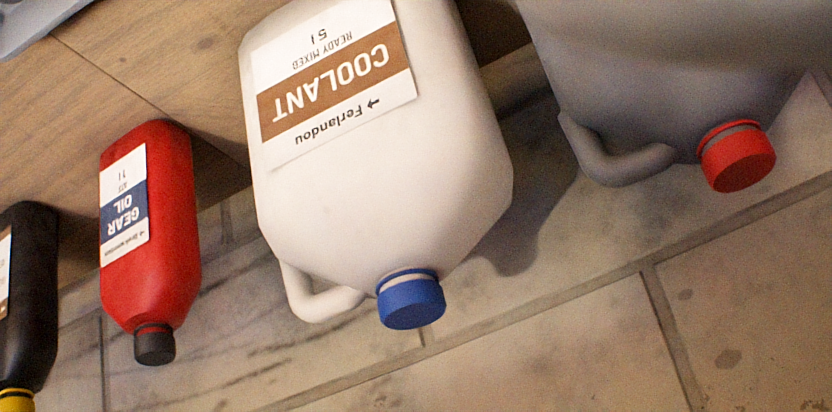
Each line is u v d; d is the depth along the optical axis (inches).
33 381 29.99
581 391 27.83
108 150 31.07
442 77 23.31
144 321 27.23
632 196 29.74
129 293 27.37
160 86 29.22
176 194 29.18
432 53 23.79
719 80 19.47
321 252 23.29
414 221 22.34
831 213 25.86
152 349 26.61
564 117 22.35
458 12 28.04
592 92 20.64
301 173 23.65
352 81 24.10
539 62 34.03
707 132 20.12
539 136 32.68
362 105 23.54
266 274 36.69
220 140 32.70
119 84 28.62
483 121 23.37
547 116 32.86
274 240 23.94
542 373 28.78
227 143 32.97
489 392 29.46
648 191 29.50
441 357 30.95
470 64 25.37
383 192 22.42
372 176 22.54
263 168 24.70
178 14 26.47
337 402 32.34
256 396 34.36
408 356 31.81
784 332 25.21
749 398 24.97
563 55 21.12
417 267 22.97
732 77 19.40
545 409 28.19
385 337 32.48
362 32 24.74
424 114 22.60
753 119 20.09
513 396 28.95
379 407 31.36
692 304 27.11
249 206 38.88
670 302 27.52
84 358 40.53
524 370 29.15
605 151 21.59
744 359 25.53
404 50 23.89
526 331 29.71
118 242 28.53
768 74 19.44
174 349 27.29
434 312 23.04
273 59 26.14
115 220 29.09
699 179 28.70
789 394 24.39
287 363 34.26
